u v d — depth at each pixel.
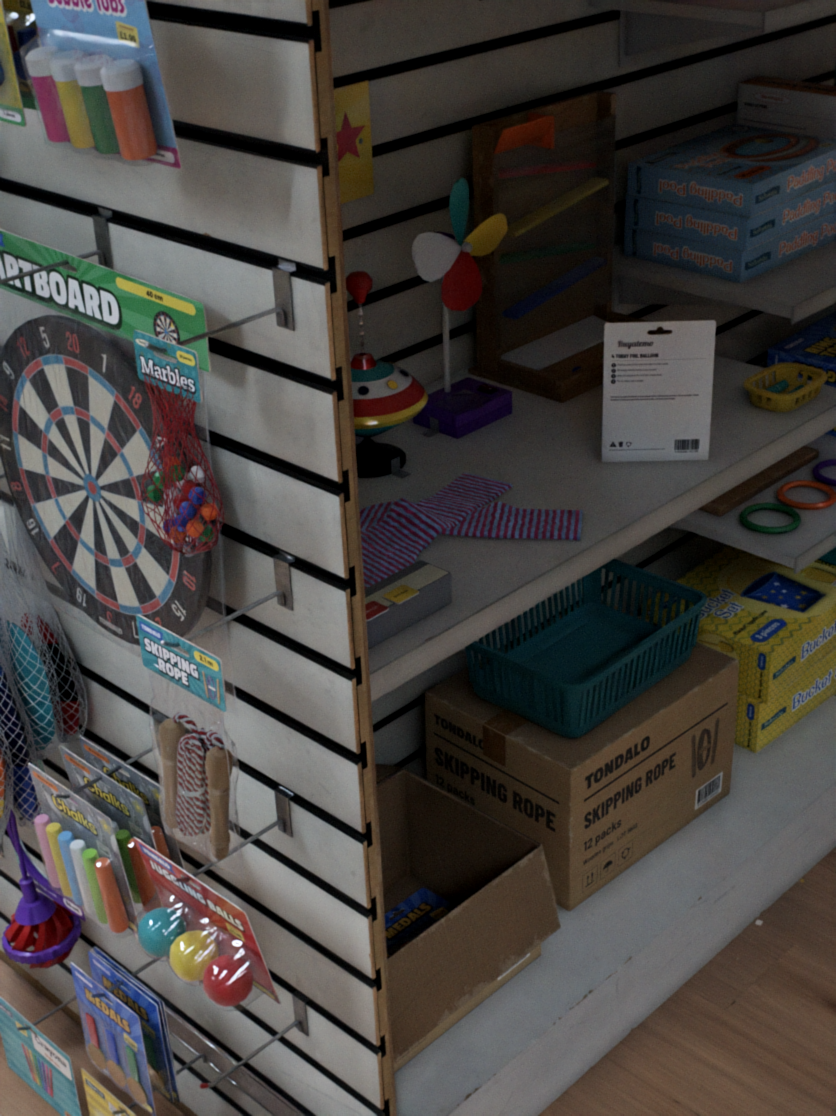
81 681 1.918
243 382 1.473
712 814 2.542
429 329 2.297
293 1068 1.927
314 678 1.574
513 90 2.267
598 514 1.936
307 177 1.303
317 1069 1.882
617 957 2.263
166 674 1.506
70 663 1.952
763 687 2.626
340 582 1.504
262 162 1.337
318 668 1.562
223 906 1.606
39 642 1.917
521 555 1.851
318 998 1.815
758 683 2.630
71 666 1.904
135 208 1.492
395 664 1.658
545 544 1.872
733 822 2.522
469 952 2.088
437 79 2.150
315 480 1.461
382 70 2.089
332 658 1.538
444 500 1.966
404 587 1.708
